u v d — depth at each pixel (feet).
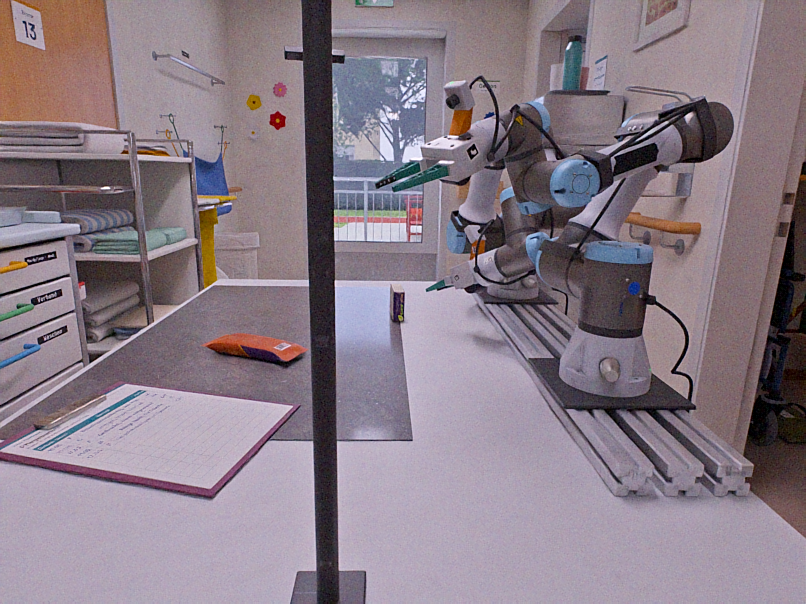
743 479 1.849
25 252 3.497
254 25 13.329
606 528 1.688
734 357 5.342
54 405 2.468
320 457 1.215
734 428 5.540
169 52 10.111
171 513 1.724
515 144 2.479
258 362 3.064
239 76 13.635
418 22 13.263
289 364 3.041
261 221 14.569
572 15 10.776
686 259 5.681
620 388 2.320
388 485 1.899
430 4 13.169
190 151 6.150
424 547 1.588
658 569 1.516
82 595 1.389
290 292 4.828
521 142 2.501
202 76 11.787
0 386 3.307
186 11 10.860
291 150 14.086
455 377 2.912
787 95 4.715
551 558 1.552
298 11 13.238
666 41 6.205
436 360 3.171
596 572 1.501
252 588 1.422
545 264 2.789
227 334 3.571
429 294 4.882
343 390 2.694
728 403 5.469
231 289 4.907
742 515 1.765
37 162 5.849
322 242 1.090
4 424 2.296
